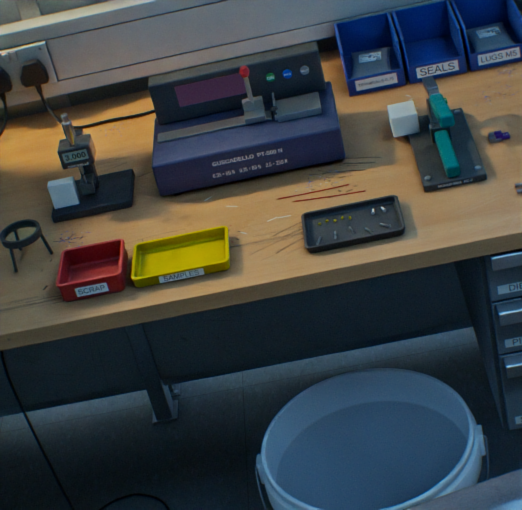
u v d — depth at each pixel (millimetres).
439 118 1963
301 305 2905
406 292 2895
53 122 2557
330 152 2166
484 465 2725
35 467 3032
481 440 2208
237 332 2940
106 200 2219
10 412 3061
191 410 3083
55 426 3143
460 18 2373
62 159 2175
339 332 2950
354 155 2195
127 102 2558
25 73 2485
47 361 2968
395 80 2360
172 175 2181
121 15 2459
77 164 2181
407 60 2348
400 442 2449
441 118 1960
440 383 2306
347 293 2891
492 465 2720
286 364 3150
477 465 2180
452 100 2280
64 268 2053
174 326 2925
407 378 2358
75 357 2964
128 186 2243
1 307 2042
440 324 2947
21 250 2174
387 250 1942
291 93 2260
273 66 2231
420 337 3124
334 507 2496
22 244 2088
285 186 2160
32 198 2316
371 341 2980
